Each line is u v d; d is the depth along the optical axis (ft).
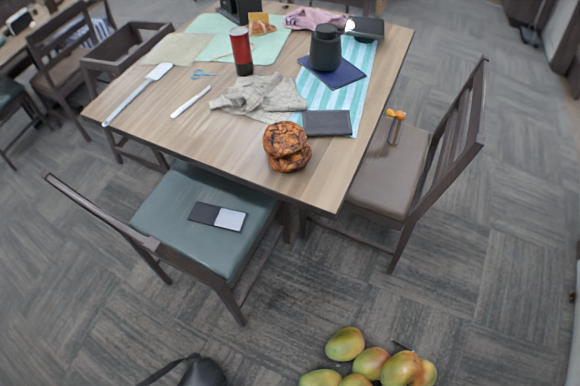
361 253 4.608
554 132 5.797
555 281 3.963
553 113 6.158
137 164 5.880
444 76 6.956
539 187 5.007
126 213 5.243
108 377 3.649
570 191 4.887
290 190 2.358
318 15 3.506
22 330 3.976
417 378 3.145
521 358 3.404
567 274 3.988
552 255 4.222
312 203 2.283
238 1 3.536
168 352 3.892
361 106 2.831
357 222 4.908
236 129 2.756
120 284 4.489
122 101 3.145
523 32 8.094
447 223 4.772
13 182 5.887
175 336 4.026
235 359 3.831
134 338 4.001
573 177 5.066
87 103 7.237
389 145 3.755
